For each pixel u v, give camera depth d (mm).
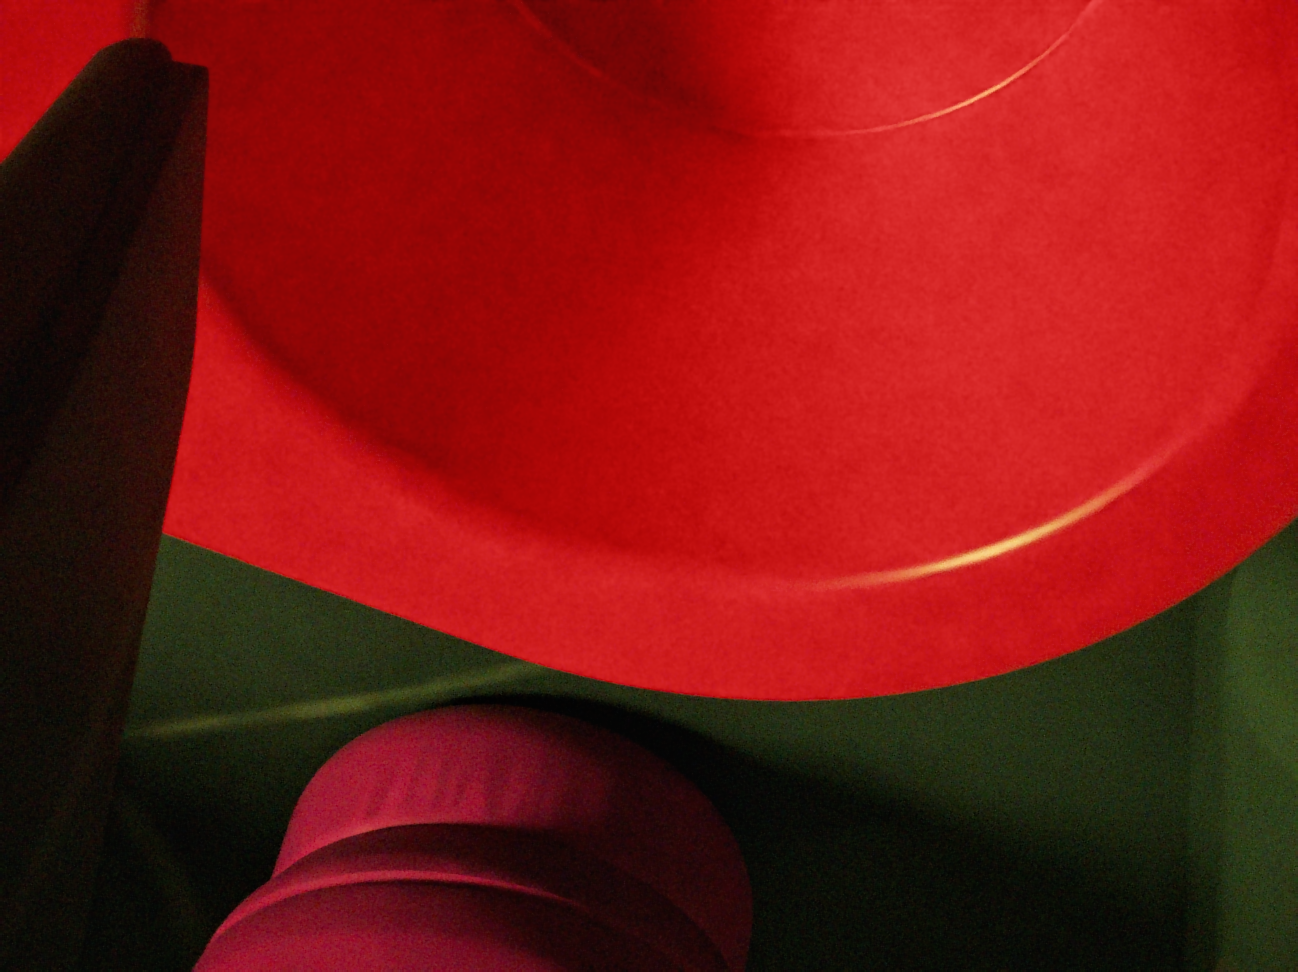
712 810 256
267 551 185
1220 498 167
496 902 230
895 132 198
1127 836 257
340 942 228
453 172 188
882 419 184
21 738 67
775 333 191
